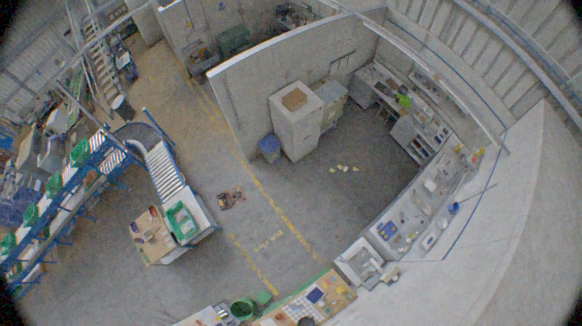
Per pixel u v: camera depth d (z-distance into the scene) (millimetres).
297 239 3862
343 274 3578
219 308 3114
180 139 4713
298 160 4483
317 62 3367
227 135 4730
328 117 3878
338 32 3035
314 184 4281
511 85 1958
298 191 4228
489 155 2570
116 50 5257
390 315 1564
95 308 2792
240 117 3219
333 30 2928
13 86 3567
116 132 4172
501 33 1568
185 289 3384
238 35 4853
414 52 2463
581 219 776
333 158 4497
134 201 4084
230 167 4429
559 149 1118
